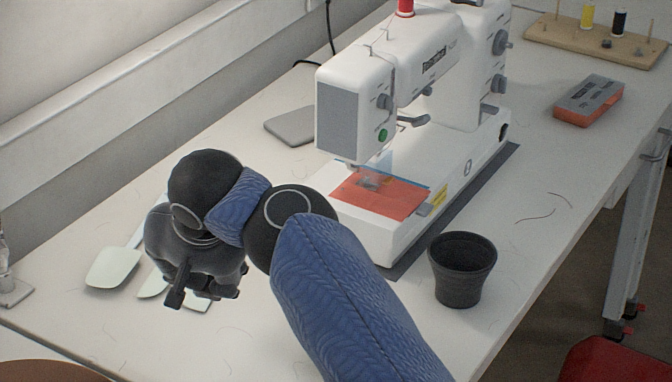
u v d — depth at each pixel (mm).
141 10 1631
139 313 1393
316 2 1992
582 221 1585
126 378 1294
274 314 1396
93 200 1675
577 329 2503
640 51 2030
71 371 892
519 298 1433
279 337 1359
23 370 892
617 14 2054
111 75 1568
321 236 904
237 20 1797
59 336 1353
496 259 1379
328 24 2026
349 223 1464
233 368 1311
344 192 1502
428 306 1416
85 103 1525
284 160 1710
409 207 1474
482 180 1670
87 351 1331
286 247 906
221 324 1378
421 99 1652
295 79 1940
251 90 1983
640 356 1735
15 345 1338
